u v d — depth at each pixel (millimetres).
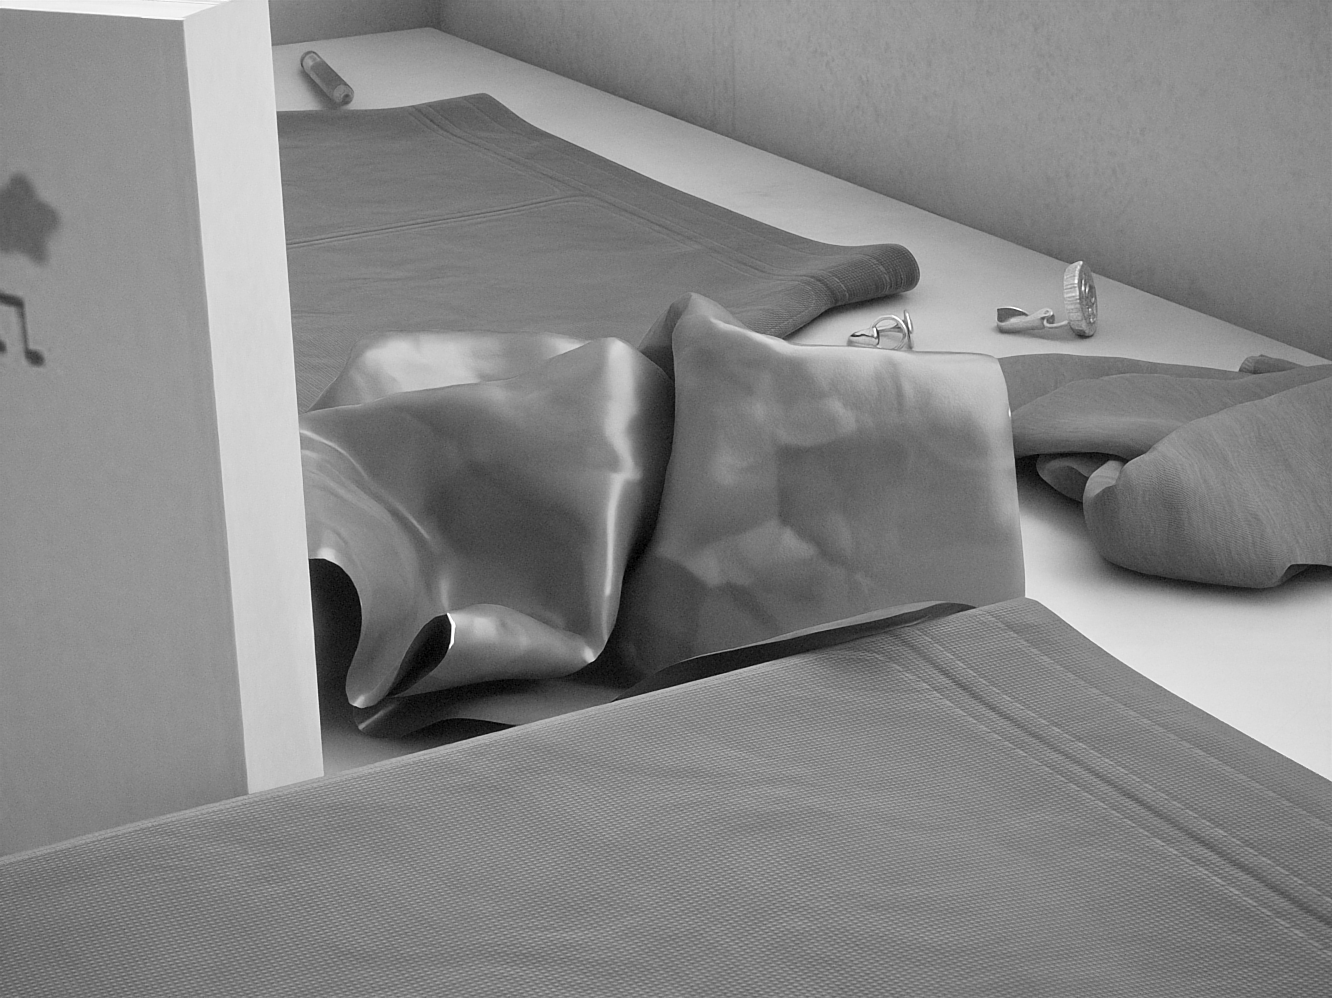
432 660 589
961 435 620
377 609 586
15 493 505
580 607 607
